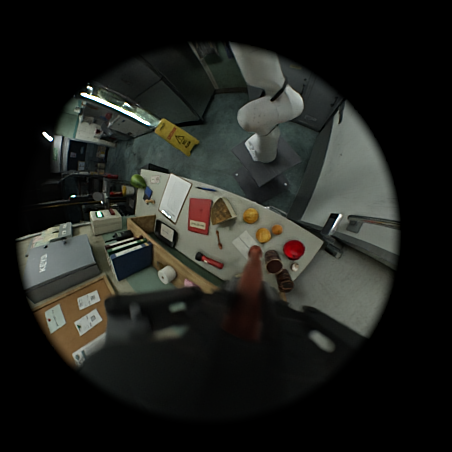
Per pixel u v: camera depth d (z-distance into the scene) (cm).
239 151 53.6
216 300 5.1
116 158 260.5
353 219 14.0
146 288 39.3
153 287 41.4
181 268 40.4
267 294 5.8
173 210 67.0
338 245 24.0
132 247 38.4
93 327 14.4
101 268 34.8
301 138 62.8
